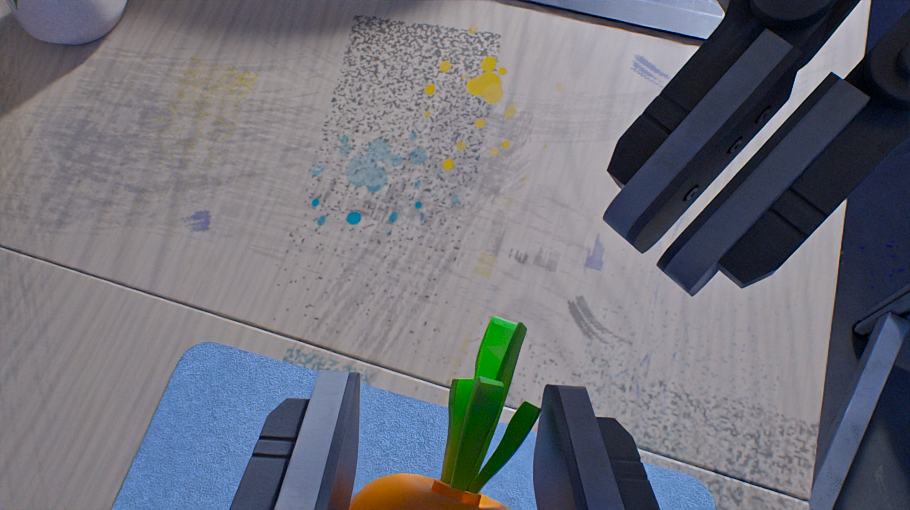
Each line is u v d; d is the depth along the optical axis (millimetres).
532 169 409
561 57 441
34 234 405
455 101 430
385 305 379
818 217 102
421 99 432
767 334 364
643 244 118
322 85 439
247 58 450
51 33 439
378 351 369
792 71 106
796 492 333
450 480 122
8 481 349
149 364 371
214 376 362
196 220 404
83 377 369
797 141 101
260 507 93
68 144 429
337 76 442
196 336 376
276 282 387
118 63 453
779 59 103
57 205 412
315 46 452
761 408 349
